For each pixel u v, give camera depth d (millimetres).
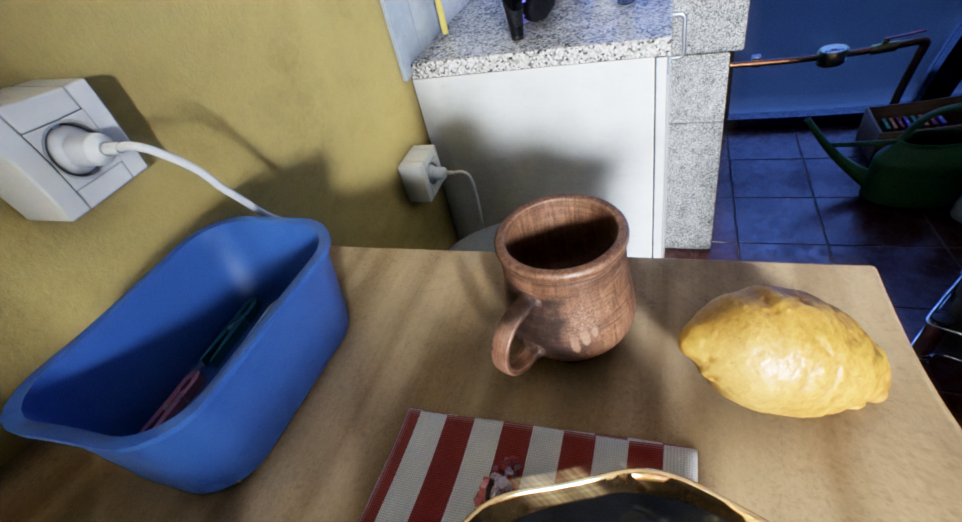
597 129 953
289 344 368
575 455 316
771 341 267
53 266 431
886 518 265
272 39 652
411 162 959
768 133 2126
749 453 298
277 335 355
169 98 521
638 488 242
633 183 1006
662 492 238
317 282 389
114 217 474
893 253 1523
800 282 383
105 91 463
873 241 1573
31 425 311
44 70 425
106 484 378
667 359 358
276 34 658
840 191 1771
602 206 343
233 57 595
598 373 361
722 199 1871
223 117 586
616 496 245
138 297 401
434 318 435
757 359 267
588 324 327
